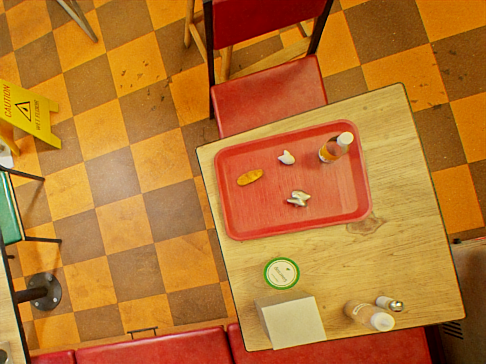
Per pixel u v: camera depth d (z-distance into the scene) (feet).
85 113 6.328
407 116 2.738
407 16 4.580
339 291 2.978
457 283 2.673
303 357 3.940
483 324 3.589
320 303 3.034
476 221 4.440
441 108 4.512
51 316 6.763
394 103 2.765
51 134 6.276
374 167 2.842
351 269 2.938
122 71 6.052
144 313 6.118
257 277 3.206
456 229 4.526
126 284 6.208
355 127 2.821
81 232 6.463
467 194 4.462
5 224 5.228
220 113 4.109
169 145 5.834
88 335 6.509
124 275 6.213
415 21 4.551
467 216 4.474
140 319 6.148
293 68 3.812
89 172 6.354
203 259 5.730
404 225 2.787
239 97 4.026
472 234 4.464
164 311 5.994
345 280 2.958
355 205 2.898
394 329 2.844
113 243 6.257
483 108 4.341
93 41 6.211
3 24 6.853
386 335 3.644
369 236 2.880
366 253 2.893
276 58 4.416
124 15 5.990
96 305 6.426
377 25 4.715
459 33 4.379
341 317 2.981
